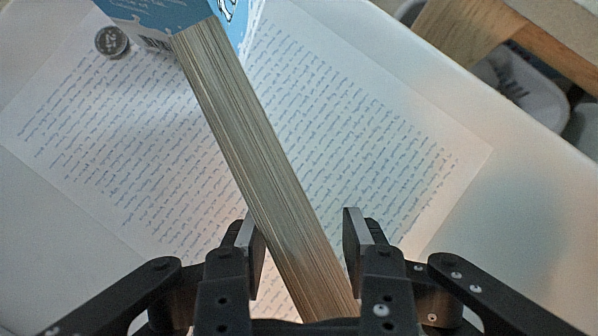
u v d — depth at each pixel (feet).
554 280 0.757
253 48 0.803
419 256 0.759
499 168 0.782
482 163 0.782
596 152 2.819
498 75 3.819
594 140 2.944
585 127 3.184
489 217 0.770
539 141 0.790
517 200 0.775
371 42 0.810
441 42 1.316
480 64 3.046
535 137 0.791
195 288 0.328
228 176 0.771
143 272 0.321
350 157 0.779
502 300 0.274
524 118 0.797
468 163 0.781
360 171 0.776
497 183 0.779
